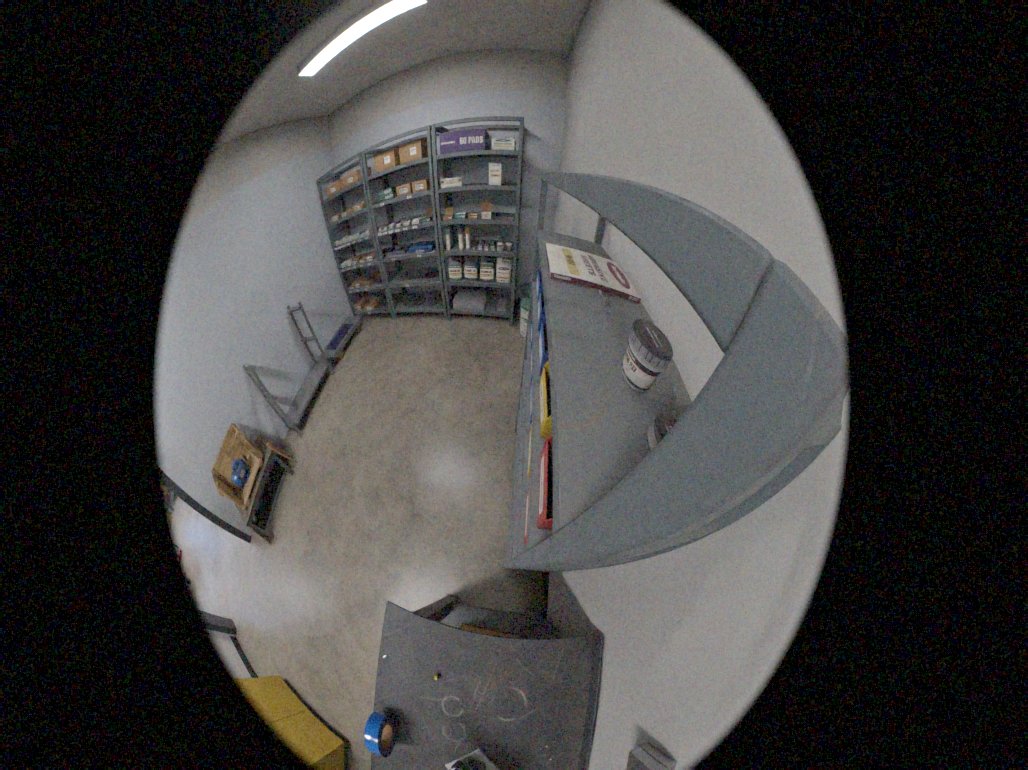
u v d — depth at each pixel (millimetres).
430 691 307
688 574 202
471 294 2708
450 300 2819
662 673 145
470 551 1297
